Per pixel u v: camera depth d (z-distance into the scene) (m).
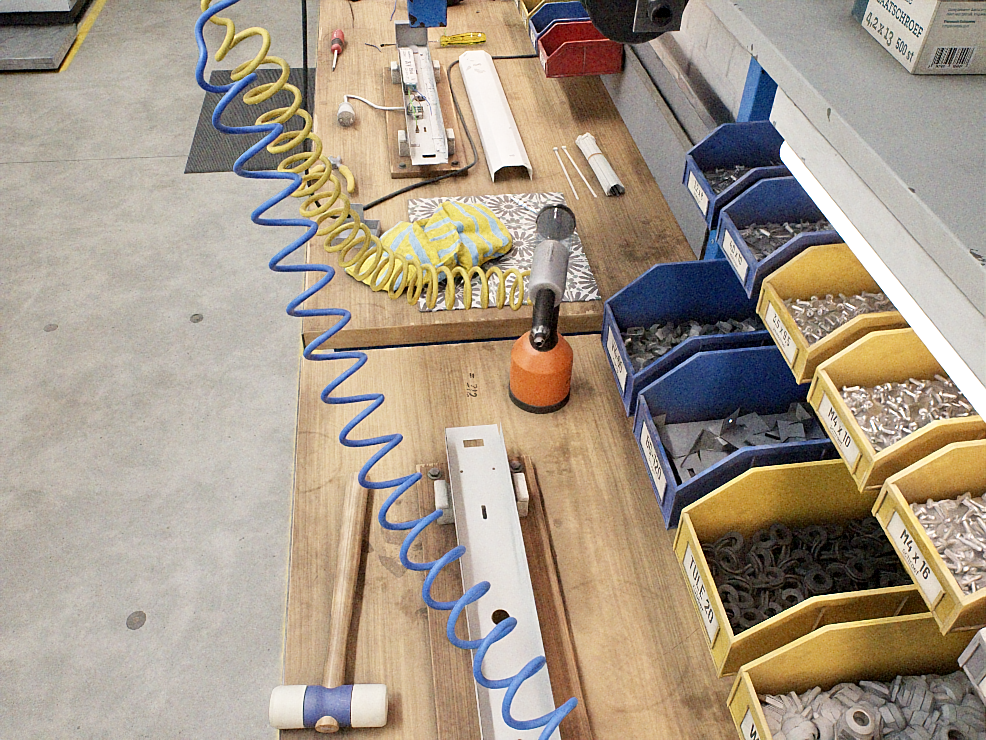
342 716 0.816
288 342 2.633
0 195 3.220
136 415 2.384
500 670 0.839
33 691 1.783
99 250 2.971
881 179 0.488
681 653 0.907
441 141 1.647
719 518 0.858
